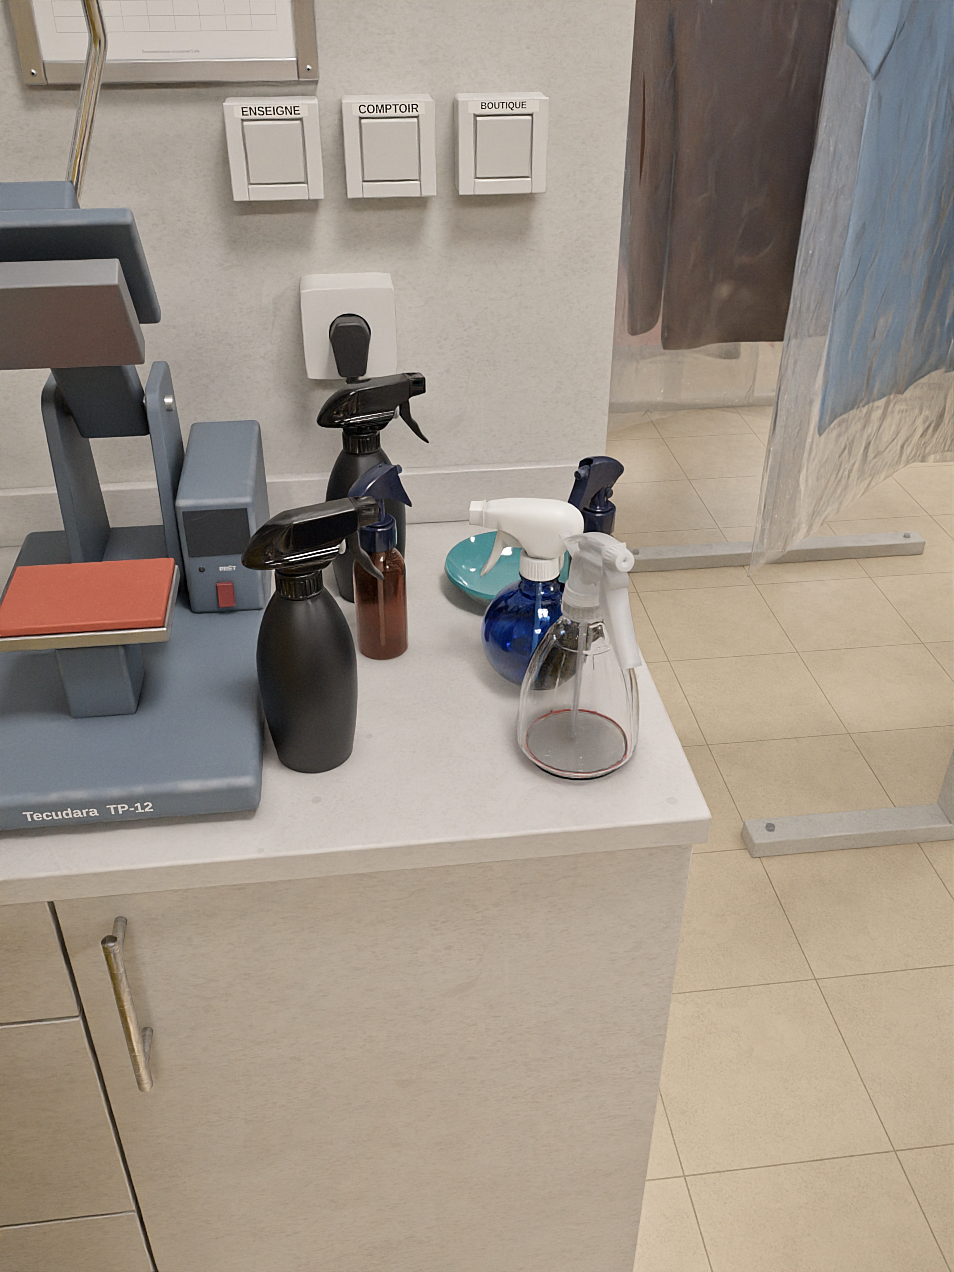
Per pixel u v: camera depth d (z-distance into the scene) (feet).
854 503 10.676
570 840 2.787
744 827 6.906
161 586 2.845
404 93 3.353
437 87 3.355
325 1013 3.140
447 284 3.671
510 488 4.028
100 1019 3.041
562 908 3.031
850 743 7.731
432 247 3.602
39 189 2.505
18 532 3.887
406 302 3.686
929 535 10.162
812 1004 5.947
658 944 3.156
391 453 3.964
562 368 3.873
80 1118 3.252
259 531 2.628
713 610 9.122
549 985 3.193
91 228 2.478
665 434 11.979
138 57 3.194
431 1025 3.222
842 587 9.420
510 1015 3.242
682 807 2.831
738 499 10.739
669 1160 5.225
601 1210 3.848
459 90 3.367
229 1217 3.603
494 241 3.616
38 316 2.519
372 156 3.325
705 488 10.930
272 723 2.866
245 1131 3.377
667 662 8.520
